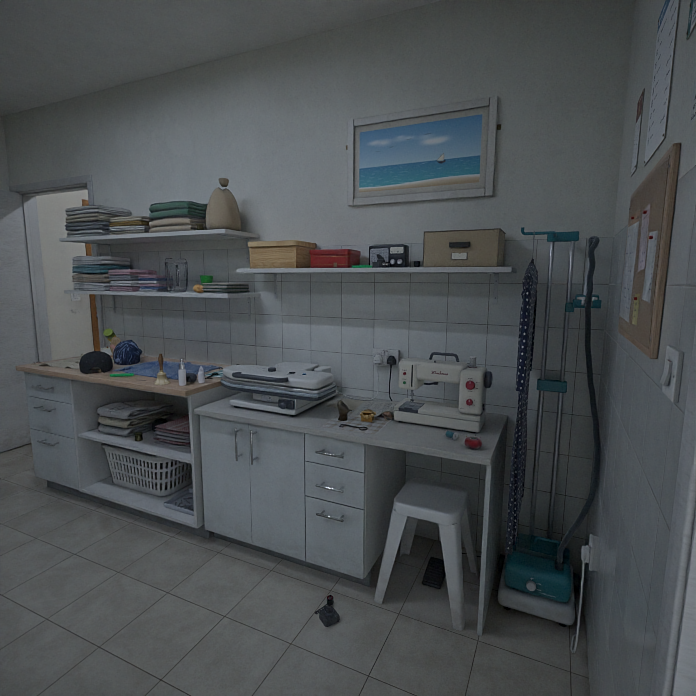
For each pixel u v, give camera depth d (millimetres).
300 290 2562
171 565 2178
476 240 1895
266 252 2363
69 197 4037
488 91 2003
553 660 1646
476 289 2141
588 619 1722
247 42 2408
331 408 2242
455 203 2129
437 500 1917
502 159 2016
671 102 950
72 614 1855
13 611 1869
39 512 2665
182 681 1549
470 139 2051
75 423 2658
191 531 2449
